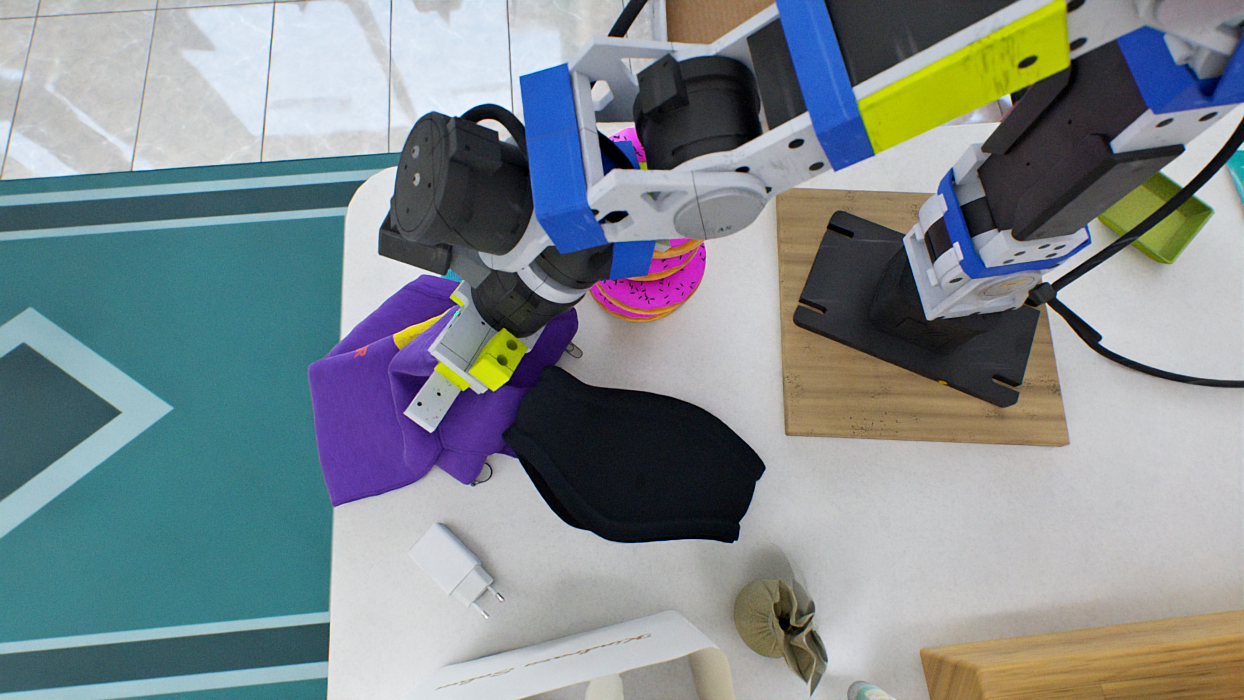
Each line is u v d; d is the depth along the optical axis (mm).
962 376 569
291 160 1514
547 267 361
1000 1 217
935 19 230
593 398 503
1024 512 558
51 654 1194
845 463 569
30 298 1403
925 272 515
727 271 624
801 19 255
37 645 1198
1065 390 592
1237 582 543
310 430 1324
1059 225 369
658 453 529
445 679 449
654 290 540
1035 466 570
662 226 300
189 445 1312
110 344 1374
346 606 530
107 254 1437
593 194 270
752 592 502
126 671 1187
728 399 586
